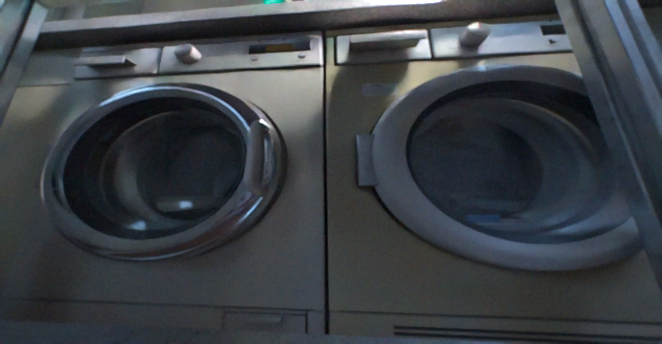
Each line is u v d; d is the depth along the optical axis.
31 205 0.333
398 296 0.260
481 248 0.224
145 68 0.377
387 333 0.253
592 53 0.236
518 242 0.229
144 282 0.290
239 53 0.368
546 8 0.343
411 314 0.258
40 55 0.426
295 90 0.345
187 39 0.406
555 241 0.229
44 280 0.302
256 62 0.360
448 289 0.258
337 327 0.259
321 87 0.342
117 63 0.356
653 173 0.193
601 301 0.242
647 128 0.196
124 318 0.282
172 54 0.380
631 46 0.209
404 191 0.245
